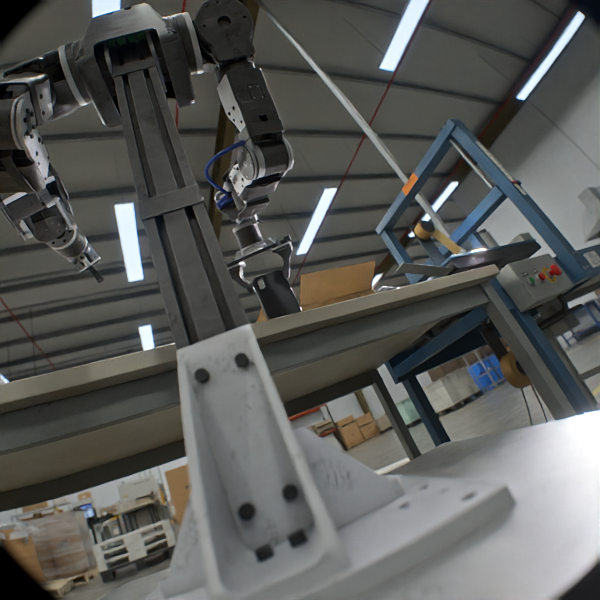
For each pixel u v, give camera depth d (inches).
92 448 31.97
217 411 9.41
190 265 11.87
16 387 17.81
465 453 12.38
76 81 18.26
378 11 243.95
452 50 309.65
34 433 18.11
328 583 5.00
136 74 17.25
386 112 350.42
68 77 17.94
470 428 162.68
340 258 582.11
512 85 382.93
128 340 535.76
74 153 252.27
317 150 359.35
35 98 14.54
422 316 32.21
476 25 292.17
